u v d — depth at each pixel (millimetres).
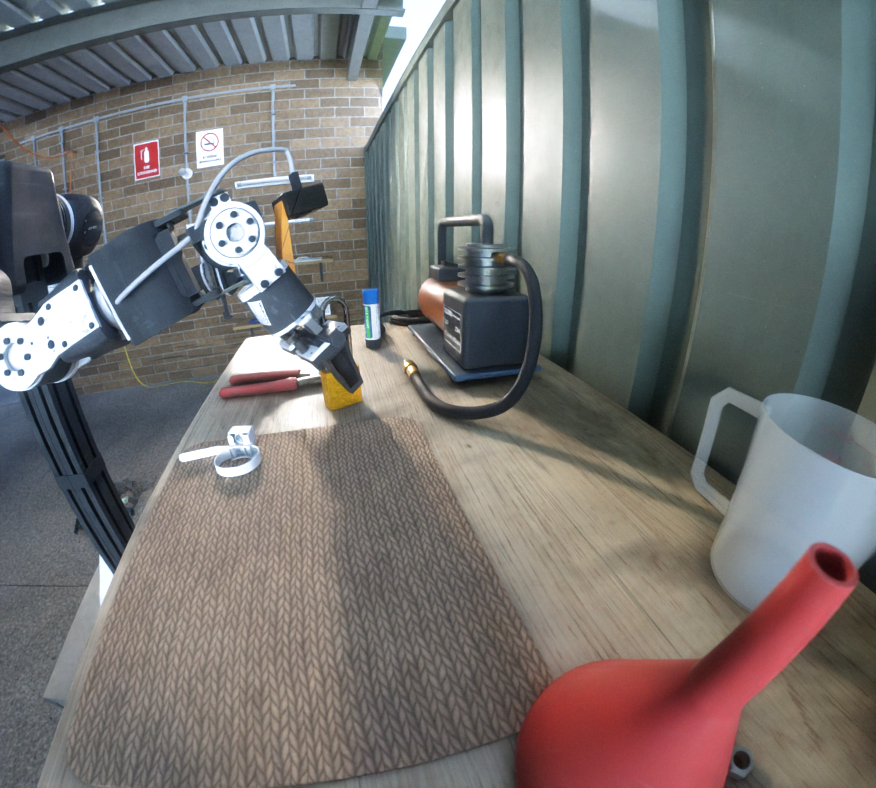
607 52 343
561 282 575
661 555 204
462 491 274
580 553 214
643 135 341
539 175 563
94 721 92
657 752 66
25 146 1604
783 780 72
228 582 185
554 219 551
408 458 310
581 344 542
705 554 199
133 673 121
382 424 362
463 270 552
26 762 389
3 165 213
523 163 638
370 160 2438
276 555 208
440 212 1089
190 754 95
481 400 416
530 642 159
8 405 2363
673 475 279
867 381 186
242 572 193
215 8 1157
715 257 298
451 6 704
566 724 97
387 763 106
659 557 203
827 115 153
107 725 93
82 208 382
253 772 95
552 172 527
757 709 104
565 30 401
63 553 1069
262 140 2349
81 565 1042
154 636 143
